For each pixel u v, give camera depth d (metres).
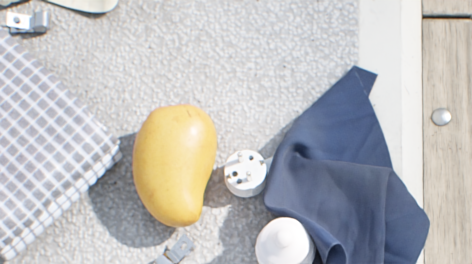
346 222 1.157
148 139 1.118
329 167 1.157
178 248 1.146
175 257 1.148
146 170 1.117
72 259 1.153
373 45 1.201
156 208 1.120
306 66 1.195
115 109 1.184
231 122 1.182
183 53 1.196
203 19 1.203
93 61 1.193
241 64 1.194
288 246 1.081
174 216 1.118
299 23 1.204
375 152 1.178
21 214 1.093
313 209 1.154
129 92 1.187
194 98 1.187
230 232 1.161
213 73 1.192
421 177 1.193
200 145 1.121
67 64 1.192
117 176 1.170
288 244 1.073
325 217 1.156
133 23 1.201
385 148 1.179
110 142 1.119
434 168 1.664
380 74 1.195
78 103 1.110
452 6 1.711
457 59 1.696
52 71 1.191
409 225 1.153
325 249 1.084
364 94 1.184
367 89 1.190
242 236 1.160
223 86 1.190
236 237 1.160
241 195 1.161
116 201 1.165
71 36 1.198
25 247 1.136
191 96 1.187
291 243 1.081
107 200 1.165
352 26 1.204
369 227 1.150
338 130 1.176
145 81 1.190
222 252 1.157
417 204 1.162
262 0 1.208
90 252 1.155
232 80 1.191
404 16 1.209
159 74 1.191
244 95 1.188
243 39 1.199
